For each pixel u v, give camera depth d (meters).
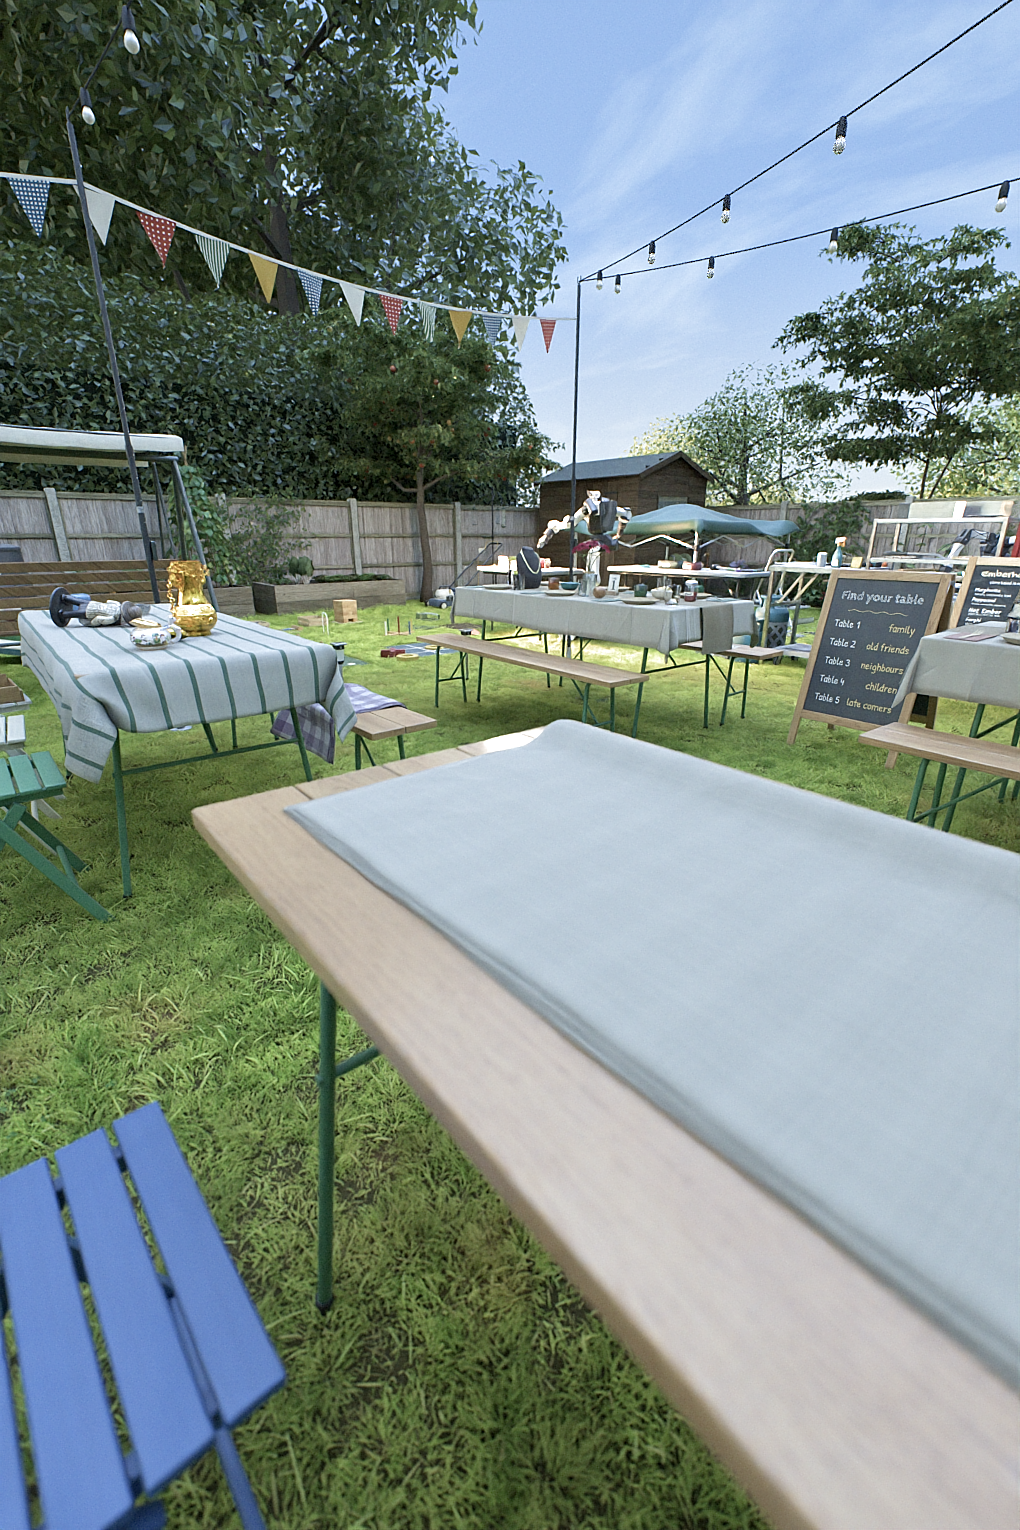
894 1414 0.269
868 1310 0.305
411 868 0.690
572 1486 0.799
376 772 0.990
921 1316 0.302
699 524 7.385
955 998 0.501
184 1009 1.559
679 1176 0.368
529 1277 1.015
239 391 9.645
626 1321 0.306
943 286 8.556
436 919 0.603
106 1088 1.362
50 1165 1.181
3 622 4.378
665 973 0.528
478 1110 0.410
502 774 0.961
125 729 1.740
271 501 9.369
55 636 2.254
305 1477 0.808
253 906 2.038
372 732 2.232
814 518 10.428
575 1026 0.472
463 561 11.701
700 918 0.604
